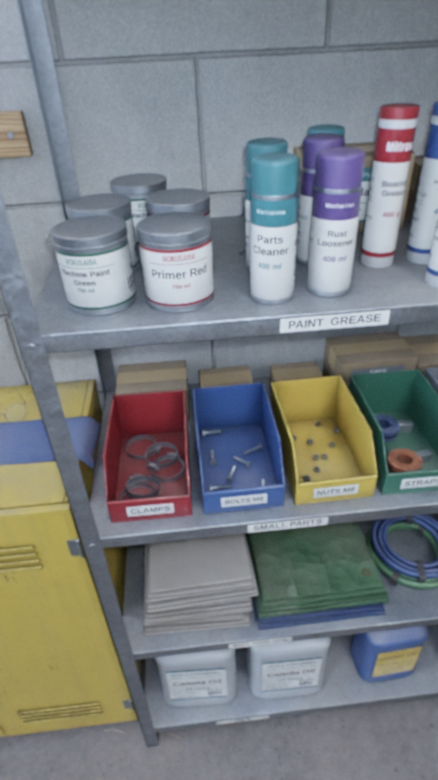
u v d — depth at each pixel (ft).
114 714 4.880
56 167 3.269
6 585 3.519
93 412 4.121
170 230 2.189
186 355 4.288
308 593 3.942
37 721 4.766
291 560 4.194
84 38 2.938
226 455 3.638
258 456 3.616
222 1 2.900
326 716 5.172
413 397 3.857
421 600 4.215
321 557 4.209
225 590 3.826
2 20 2.853
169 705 4.958
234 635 4.034
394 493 3.279
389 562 4.313
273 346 4.320
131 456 3.642
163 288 2.301
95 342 2.283
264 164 2.037
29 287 3.797
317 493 3.194
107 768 4.878
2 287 2.080
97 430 3.835
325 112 3.292
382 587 3.979
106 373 4.293
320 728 5.085
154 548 4.077
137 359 4.264
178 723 4.825
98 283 2.275
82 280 2.264
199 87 3.140
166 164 3.384
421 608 4.157
